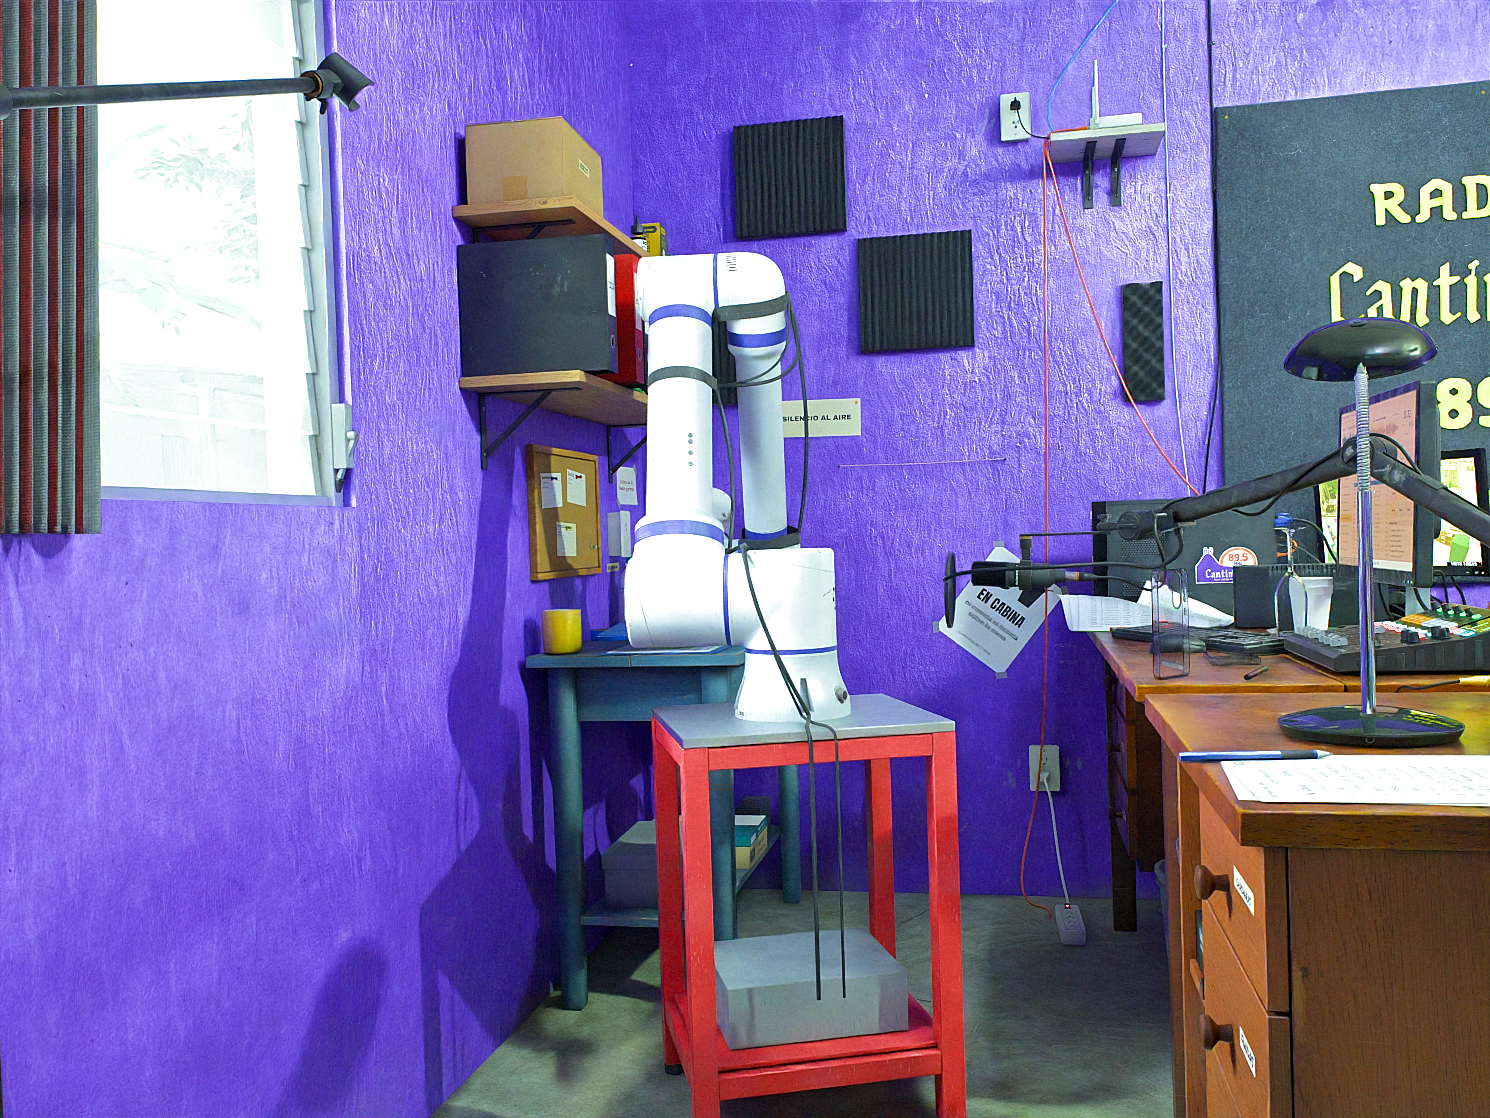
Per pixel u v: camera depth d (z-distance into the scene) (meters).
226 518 1.660
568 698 2.629
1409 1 3.117
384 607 2.071
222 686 1.642
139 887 1.478
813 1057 2.016
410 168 2.205
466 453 2.400
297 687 1.813
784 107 3.438
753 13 3.447
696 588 2.108
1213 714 1.531
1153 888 3.305
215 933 1.615
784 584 2.096
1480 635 1.822
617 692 2.638
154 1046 1.497
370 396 2.044
